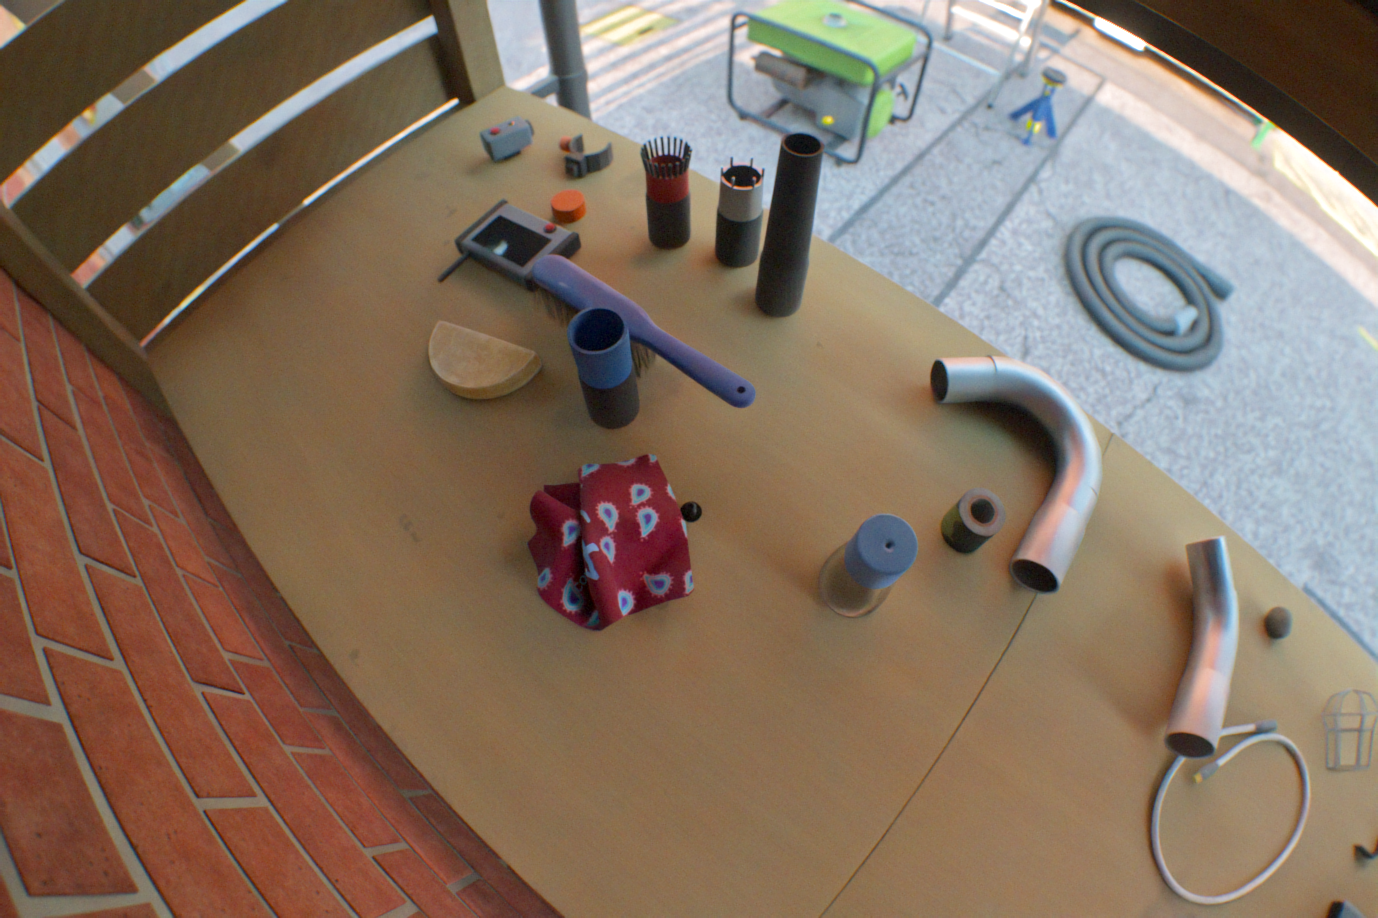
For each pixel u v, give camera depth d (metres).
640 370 0.662
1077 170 2.121
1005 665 0.522
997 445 0.625
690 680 0.523
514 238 0.725
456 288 0.725
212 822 0.261
